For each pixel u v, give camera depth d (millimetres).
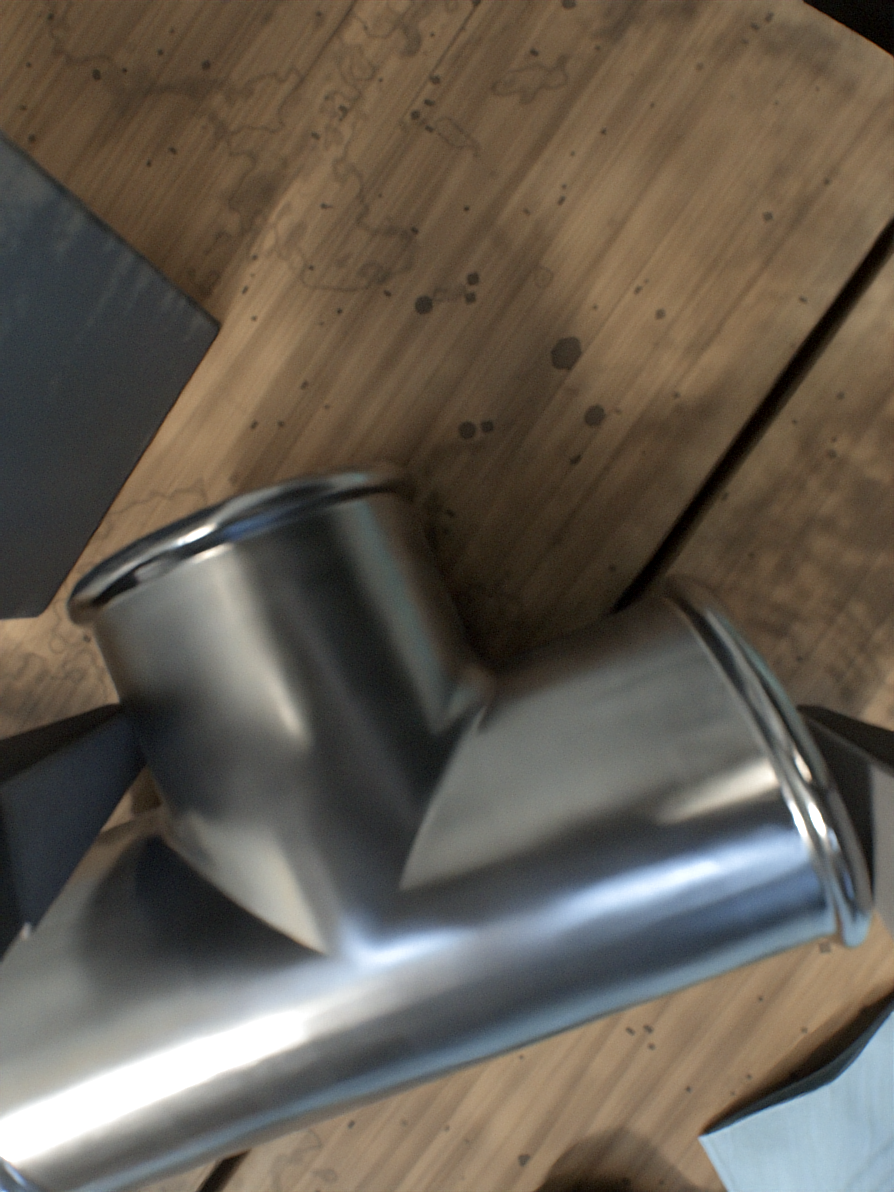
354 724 85
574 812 82
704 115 124
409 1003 83
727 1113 125
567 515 127
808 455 123
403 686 88
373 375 130
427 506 130
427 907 83
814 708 104
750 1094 125
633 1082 127
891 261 122
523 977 83
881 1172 118
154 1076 86
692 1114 126
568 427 127
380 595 90
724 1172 123
